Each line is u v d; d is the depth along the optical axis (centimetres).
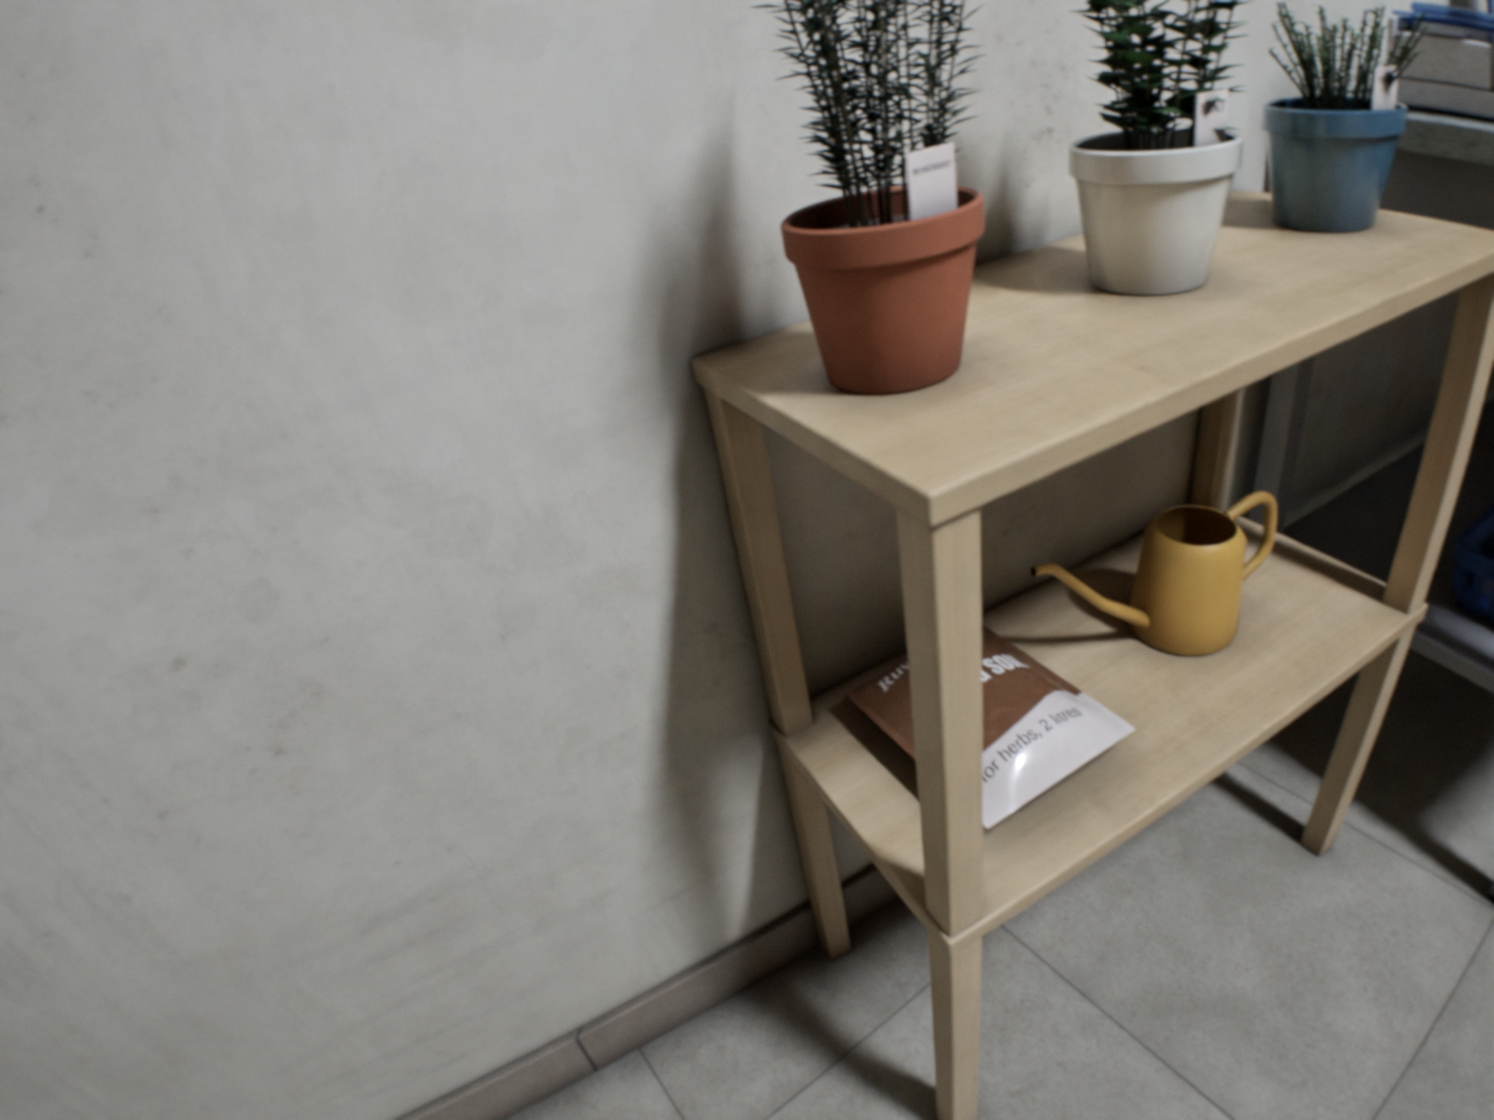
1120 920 98.7
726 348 62.3
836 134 43.2
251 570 53.9
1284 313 50.4
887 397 49.1
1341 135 58.2
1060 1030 89.0
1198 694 75.0
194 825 59.5
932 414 46.0
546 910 80.4
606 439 61.8
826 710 82.1
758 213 59.5
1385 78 56.3
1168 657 79.7
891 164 43.4
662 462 64.8
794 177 59.6
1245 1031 84.2
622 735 75.1
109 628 50.9
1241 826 106.0
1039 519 88.7
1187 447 95.8
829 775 75.0
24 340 42.0
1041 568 72.2
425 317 52.3
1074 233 73.8
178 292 45.1
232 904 63.9
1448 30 61.7
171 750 56.3
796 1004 97.6
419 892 72.2
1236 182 80.8
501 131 49.5
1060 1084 84.1
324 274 48.5
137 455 47.6
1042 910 102.1
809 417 48.6
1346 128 57.7
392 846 68.8
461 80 47.2
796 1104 87.6
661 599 70.5
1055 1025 89.6
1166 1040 85.5
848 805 71.7
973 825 54.1
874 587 81.7
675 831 83.8
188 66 40.3
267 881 64.5
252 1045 71.0
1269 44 74.8
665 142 54.3
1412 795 103.5
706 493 67.9
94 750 53.6
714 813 85.3
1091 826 65.4
